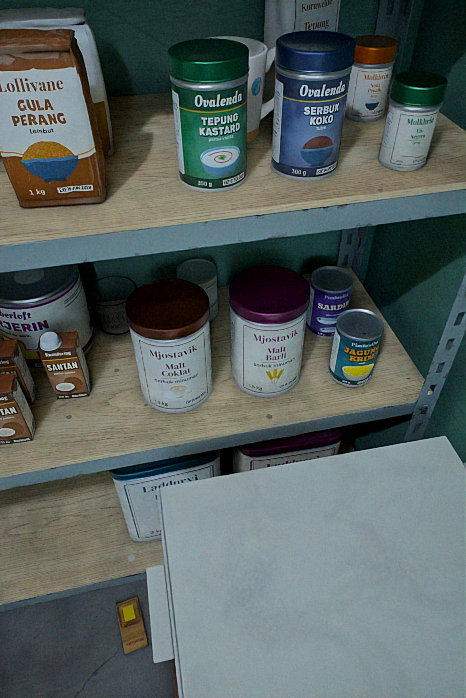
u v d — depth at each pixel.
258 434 0.835
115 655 1.065
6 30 0.481
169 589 0.598
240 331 0.789
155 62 0.785
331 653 0.550
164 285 0.792
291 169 0.592
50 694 1.020
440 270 0.871
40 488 1.214
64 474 0.798
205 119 0.526
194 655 0.550
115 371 0.911
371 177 0.600
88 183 0.543
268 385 0.845
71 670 1.048
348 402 0.855
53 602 1.140
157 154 0.651
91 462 0.792
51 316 0.844
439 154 0.640
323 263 1.114
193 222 0.550
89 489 1.210
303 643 0.557
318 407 0.848
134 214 0.547
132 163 0.633
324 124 0.555
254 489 0.688
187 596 0.592
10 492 1.208
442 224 0.846
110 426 0.825
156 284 0.794
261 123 0.718
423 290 0.933
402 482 0.694
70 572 1.074
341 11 0.793
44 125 0.495
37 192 0.541
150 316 0.741
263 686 0.530
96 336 0.976
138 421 0.832
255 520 0.657
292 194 0.574
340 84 0.535
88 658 1.062
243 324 0.774
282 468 0.711
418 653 0.550
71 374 0.828
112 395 0.871
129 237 0.546
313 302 0.928
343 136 0.683
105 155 0.640
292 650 0.553
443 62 0.784
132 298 0.771
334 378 0.889
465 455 0.885
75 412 0.846
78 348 0.813
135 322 0.730
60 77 0.473
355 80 0.689
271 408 0.848
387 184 0.588
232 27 0.776
